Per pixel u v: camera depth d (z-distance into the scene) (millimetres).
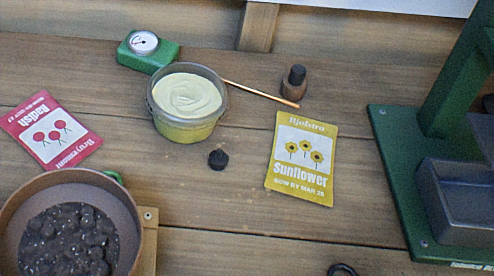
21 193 483
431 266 543
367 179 619
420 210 578
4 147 636
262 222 574
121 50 731
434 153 636
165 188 601
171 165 625
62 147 631
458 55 592
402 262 546
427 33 785
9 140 644
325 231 569
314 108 698
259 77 738
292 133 658
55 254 454
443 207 541
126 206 491
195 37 829
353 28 791
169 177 612
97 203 498
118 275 448
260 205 589
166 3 793
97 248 456
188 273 530
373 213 586
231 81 708
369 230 571
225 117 682
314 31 801
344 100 711
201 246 551
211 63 756
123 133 658
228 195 597
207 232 563
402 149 639
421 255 540
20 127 651
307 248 554
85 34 845
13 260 455
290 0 714
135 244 466
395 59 821
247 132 665
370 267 541
